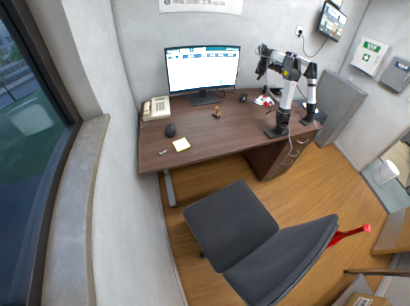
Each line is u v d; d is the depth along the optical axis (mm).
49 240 158
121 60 736
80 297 109
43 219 168
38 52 176
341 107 1243
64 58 253
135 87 950
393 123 828
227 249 625
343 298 424
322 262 787
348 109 1154
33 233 139
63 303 93
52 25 172
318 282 673
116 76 635
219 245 638
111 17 498
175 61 759
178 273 835
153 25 663
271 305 199
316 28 866
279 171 1361
